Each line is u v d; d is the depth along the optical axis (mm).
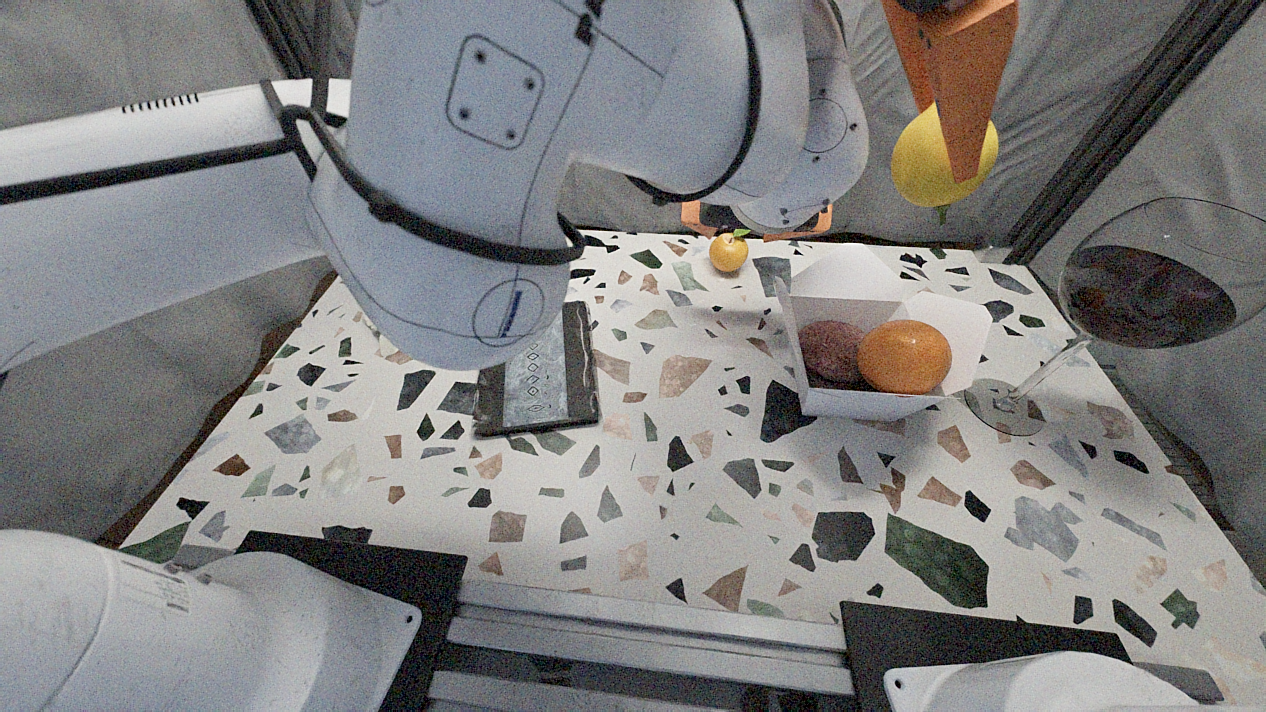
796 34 195
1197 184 427
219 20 434
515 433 444
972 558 362
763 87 175
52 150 157
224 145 178
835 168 259
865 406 419
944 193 283
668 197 212
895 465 415
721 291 575
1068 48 451
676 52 136
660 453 427
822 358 443
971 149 249
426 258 130
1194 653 318
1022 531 375
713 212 405
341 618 250
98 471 371
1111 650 282
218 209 186
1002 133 517
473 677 283
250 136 179
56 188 127
